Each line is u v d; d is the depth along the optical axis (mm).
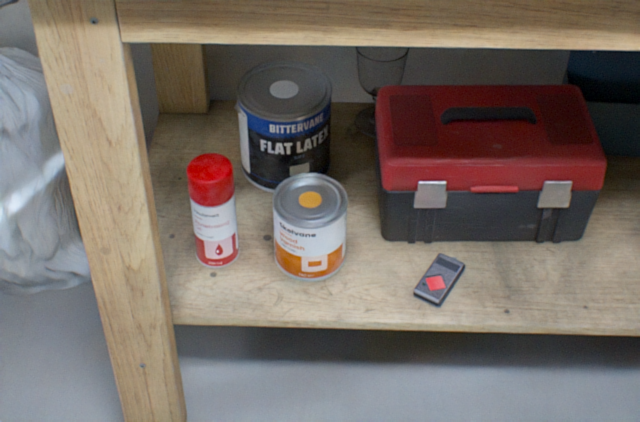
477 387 1505
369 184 1508
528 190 1331
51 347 1568
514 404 1481
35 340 1579
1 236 1504
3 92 1414
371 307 1318
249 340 1577
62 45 957
